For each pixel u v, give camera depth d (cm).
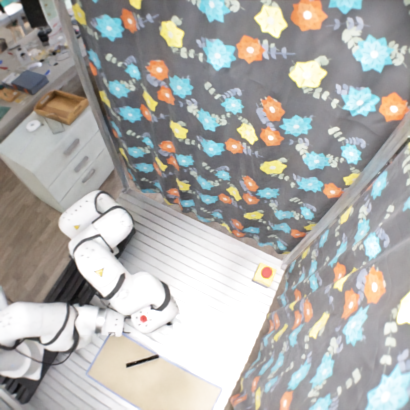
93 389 78.1
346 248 54.2
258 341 158.3
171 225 109.8
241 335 89.2
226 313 93.0
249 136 62.8
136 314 64.4
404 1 26.3
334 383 31.5
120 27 53.1
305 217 76.8
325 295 50.1
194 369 83.2
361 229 50.1
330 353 38.1
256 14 38.9
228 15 40.0
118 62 61.2
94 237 58.5
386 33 30.7
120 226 62.6
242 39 43.5
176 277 99.3
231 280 100.2
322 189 64.7
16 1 256.4
